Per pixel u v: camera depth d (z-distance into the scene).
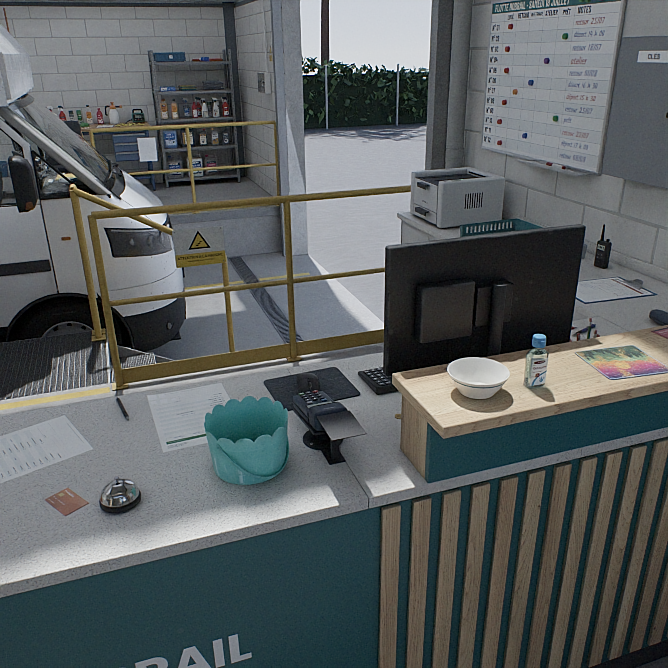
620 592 1.840
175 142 9.362
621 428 1.559
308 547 1.388
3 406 3.612
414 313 1.544
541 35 3.096
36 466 1.497
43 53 8.729
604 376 1.440
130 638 1.322
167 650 1.366
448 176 3.624
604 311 2.331
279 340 5.860
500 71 3.449
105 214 3.405
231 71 9.158
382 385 1.785
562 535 1.657
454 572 1.556
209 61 9.017
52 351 4.282
